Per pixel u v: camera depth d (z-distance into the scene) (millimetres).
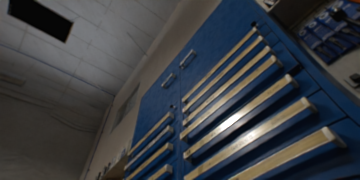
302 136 611
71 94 8458
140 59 7774
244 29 1169
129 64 7878
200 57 1498
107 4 6569
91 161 6273
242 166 739
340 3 1581
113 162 3526
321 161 544
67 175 6602
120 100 7352
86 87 8306
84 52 7432
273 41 915
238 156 775
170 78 1834
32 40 7072
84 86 8271
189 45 1822
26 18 5644
